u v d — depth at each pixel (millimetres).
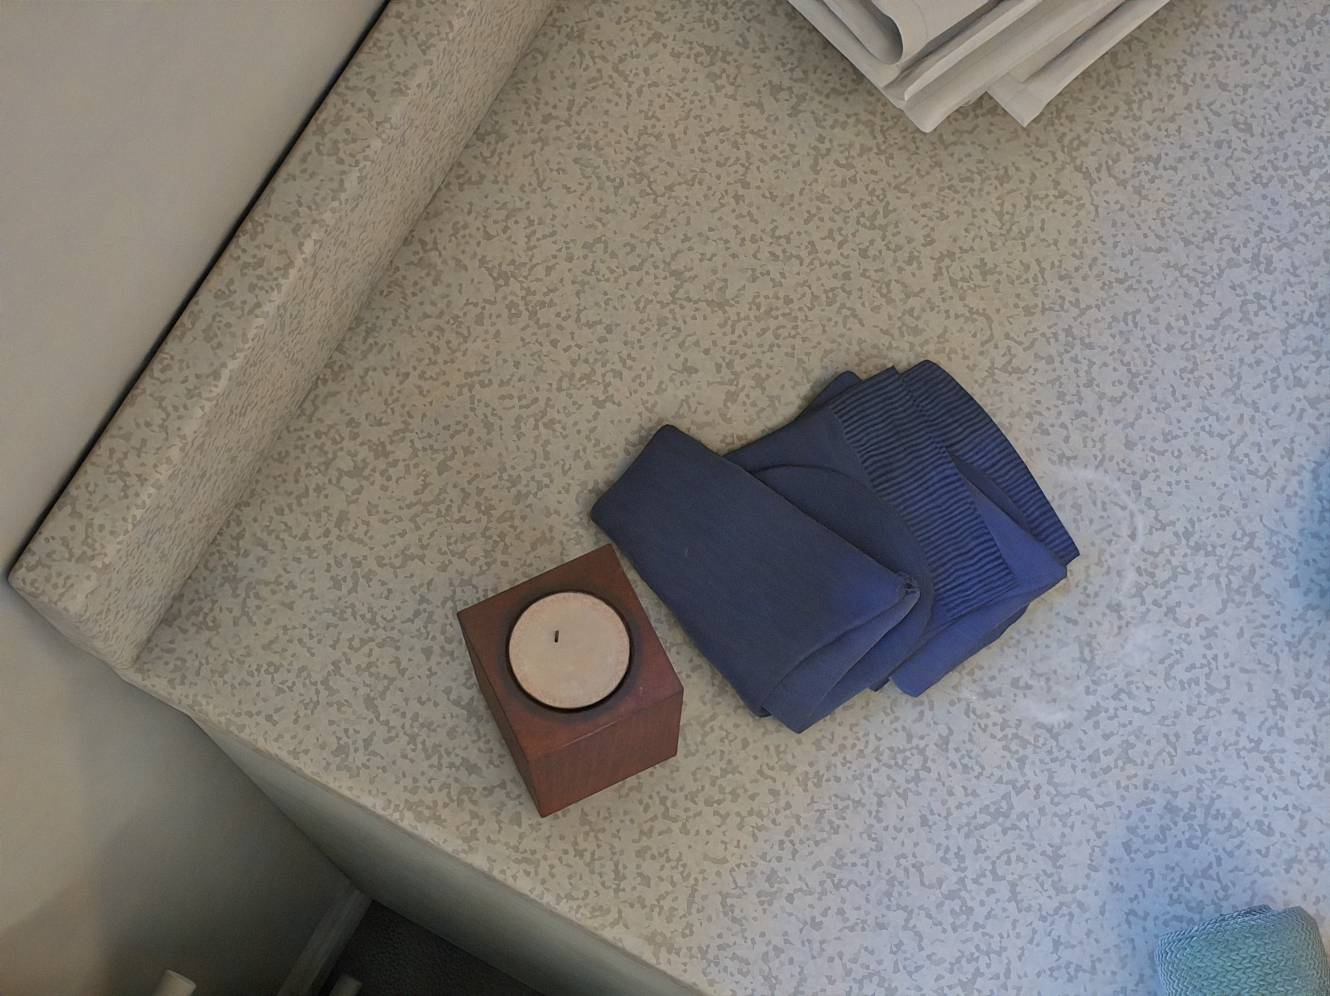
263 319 771
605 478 848
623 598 714
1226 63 903
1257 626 832
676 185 885
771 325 867
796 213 882
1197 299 872
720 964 793
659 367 862
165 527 779
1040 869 804
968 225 881
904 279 873
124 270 718
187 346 767
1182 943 750
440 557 838
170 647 827
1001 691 824
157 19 652
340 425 853
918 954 795
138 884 1099
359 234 818
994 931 798
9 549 744
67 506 749
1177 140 893
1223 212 883
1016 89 856
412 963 1675
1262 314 870
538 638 708
